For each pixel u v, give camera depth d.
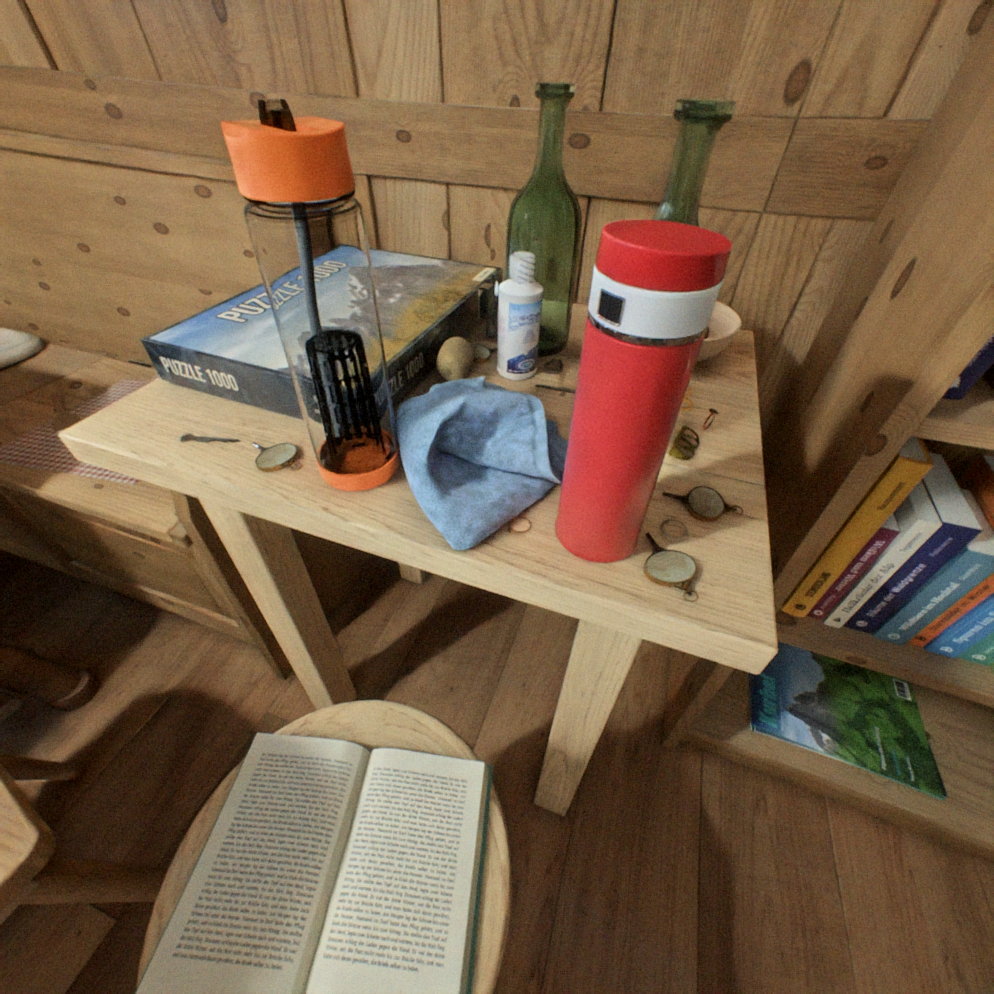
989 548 0.517
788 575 0.566
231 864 0.427
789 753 0.854
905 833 0.851
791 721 0.882
